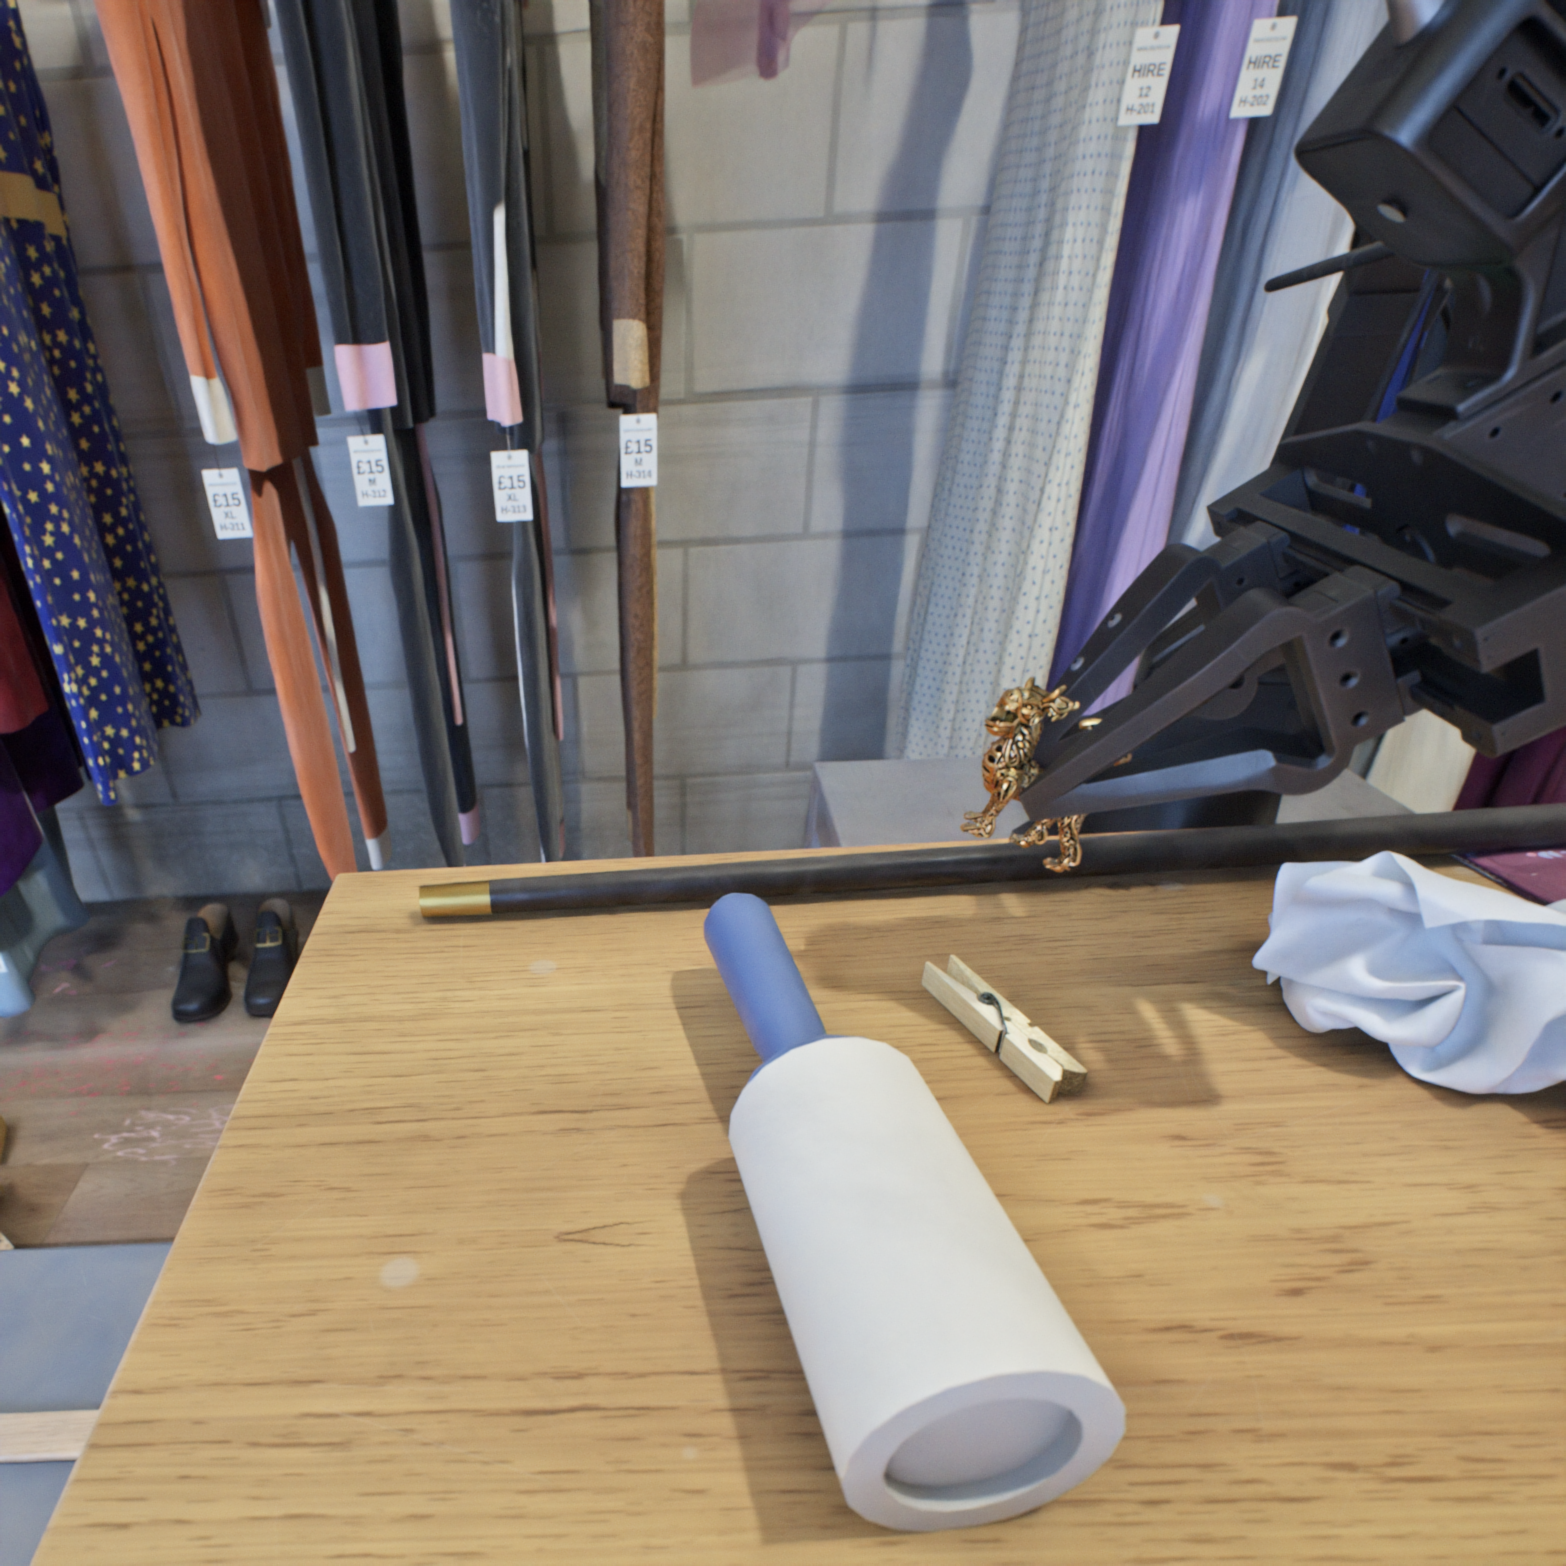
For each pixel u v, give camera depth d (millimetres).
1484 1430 208
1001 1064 317
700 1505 204
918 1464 190
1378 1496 198
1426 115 194
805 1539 197
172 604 1881
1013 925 388
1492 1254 245
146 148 952
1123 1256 251
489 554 1834
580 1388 228
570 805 2136
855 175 1514
